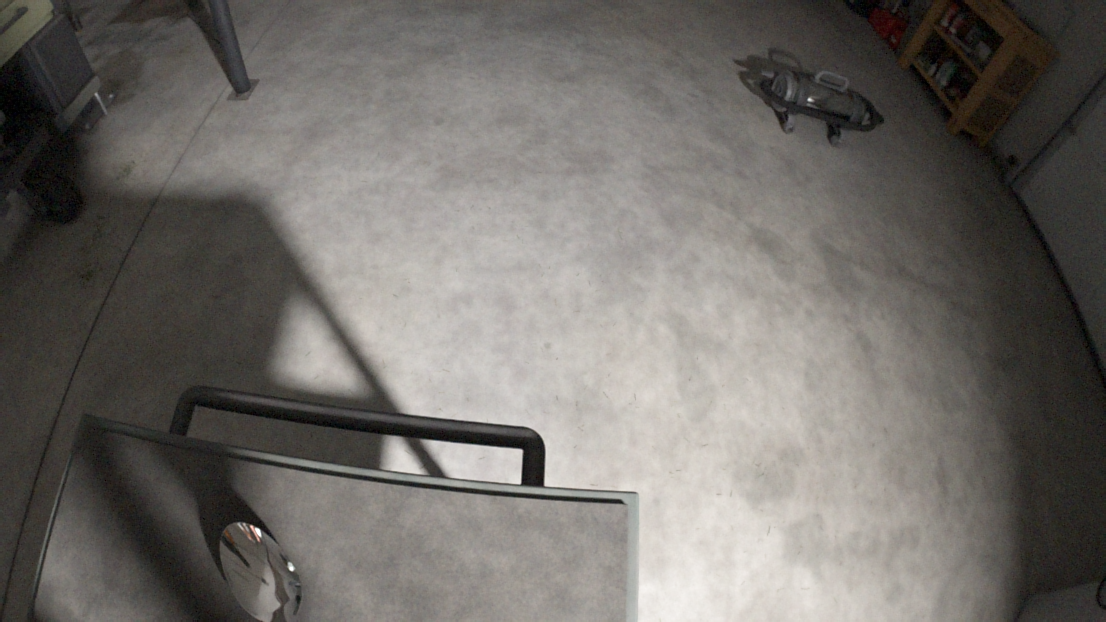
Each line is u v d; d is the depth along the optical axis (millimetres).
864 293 1472
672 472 1165
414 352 1319
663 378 1296
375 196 1594
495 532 355
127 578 320
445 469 1166
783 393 1275
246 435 1188
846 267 1527
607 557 345
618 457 1186
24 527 1011
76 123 1829
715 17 2479
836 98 1716
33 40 1226
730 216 1613
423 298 1403
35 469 1095
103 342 1301
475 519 360
